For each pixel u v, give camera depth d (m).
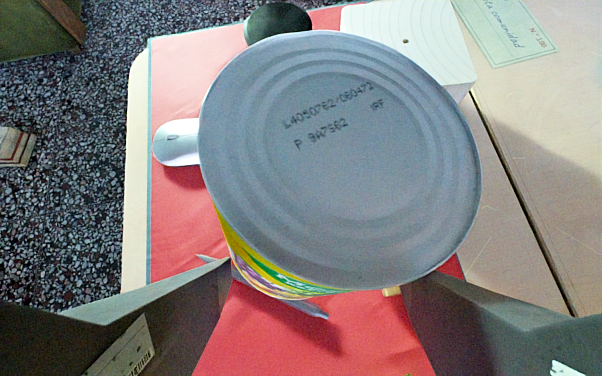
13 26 1.128
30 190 1.141
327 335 0.247
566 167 0.287
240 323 0.253
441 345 0.077
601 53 0.331
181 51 0.363
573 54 0.333
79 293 0.998
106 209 1.099
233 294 0.262
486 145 0.300
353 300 0.255
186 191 0.298
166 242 0.281
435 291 0.079
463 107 0.316
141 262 0.277
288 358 0.242
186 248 0.278
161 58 0.360
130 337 0.058
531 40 0.341
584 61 0.329
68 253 1.048
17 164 1.166
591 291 0.248
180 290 0.074
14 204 1.123
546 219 0.271
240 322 0.254
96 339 0.051
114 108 1.256
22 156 1.156
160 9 1.449
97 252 1.044
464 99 0.320
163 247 0.279
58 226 1.084
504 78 0.326
